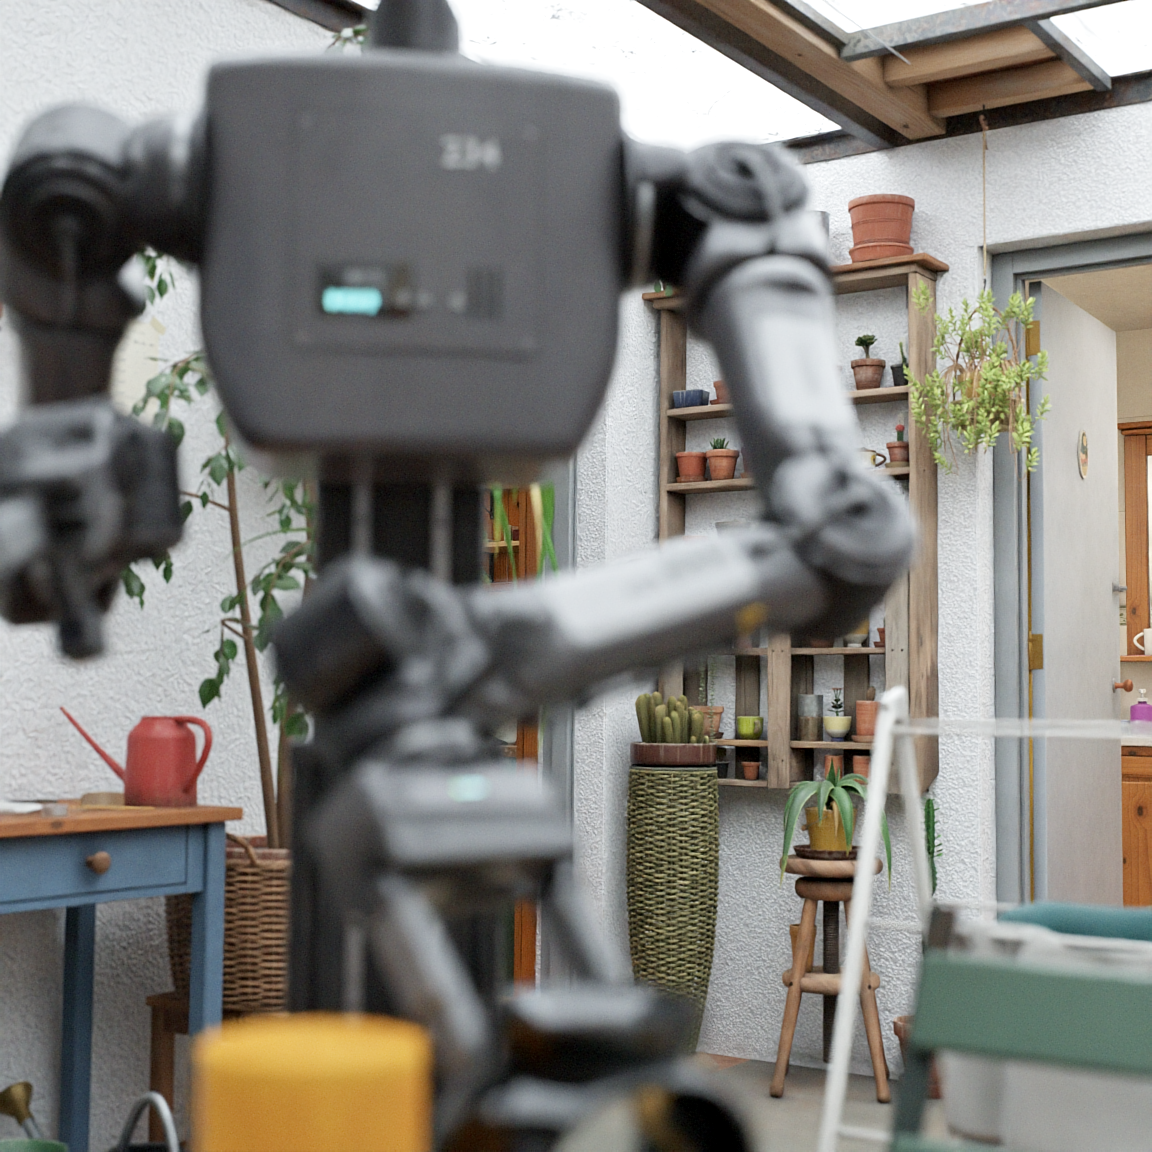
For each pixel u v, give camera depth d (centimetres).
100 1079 319.1
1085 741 474.5
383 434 113.2
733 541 100.0
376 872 73.2
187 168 113.7
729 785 460.5
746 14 370.8
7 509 85.4
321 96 114.5
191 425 342.5
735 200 118.4
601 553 463.0
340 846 74.0
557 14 386.2
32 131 115.2
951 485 441.9
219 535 347.8
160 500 105.3
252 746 353.2
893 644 434.6
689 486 472.4
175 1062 333.9
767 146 121.5
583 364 116.9
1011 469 443.4
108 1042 320.8
